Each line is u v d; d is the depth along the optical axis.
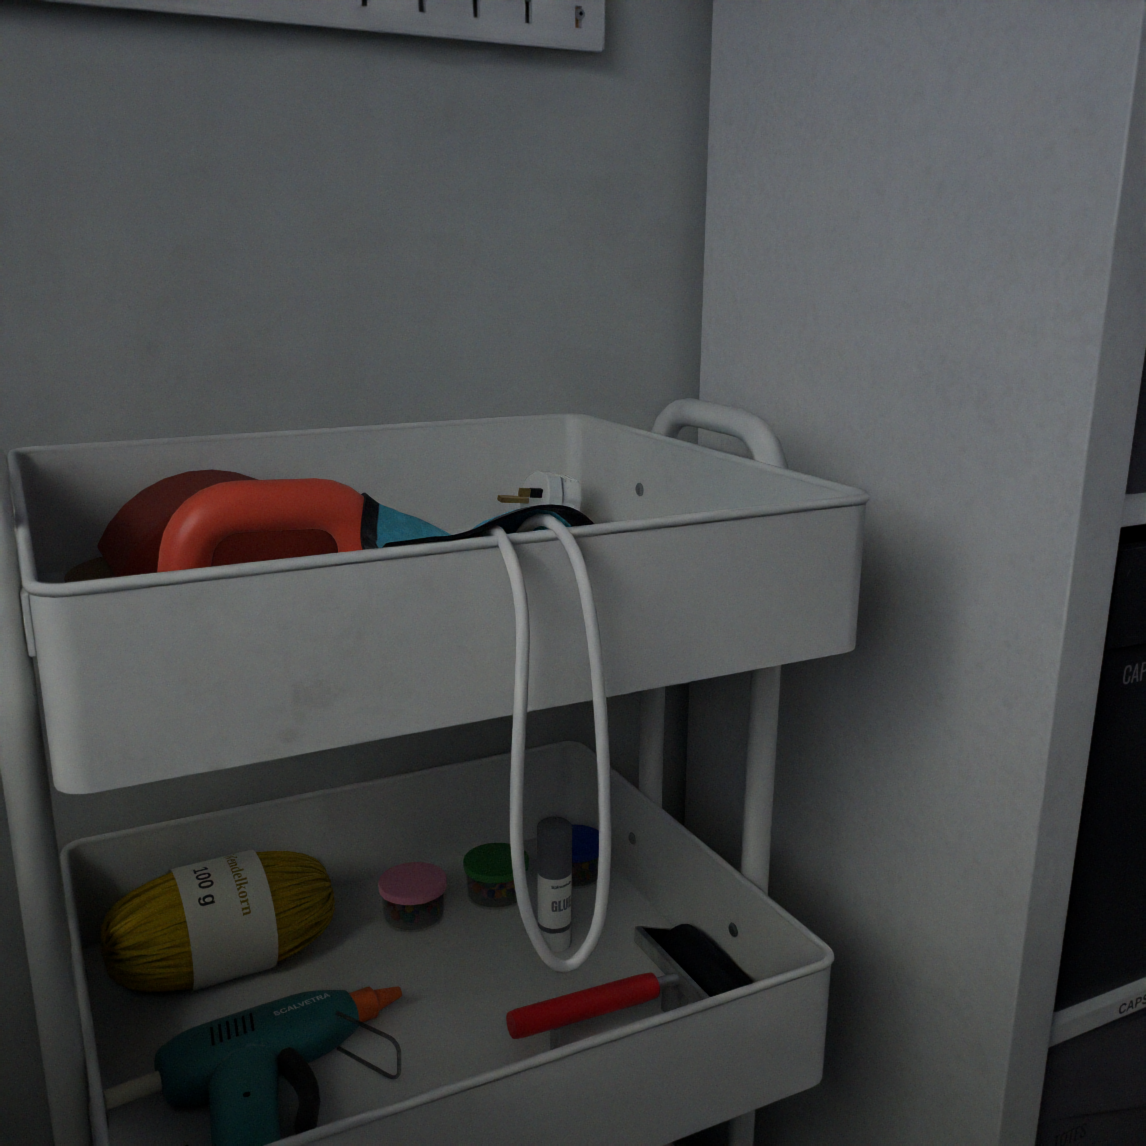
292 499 0.532
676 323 0.952
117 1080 0.687
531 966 0.800
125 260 0.752
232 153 0.766
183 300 0.775
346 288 0.822
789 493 0.660
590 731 1.015
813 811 0.879
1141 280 0.604
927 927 0.777
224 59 0.750
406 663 0.498
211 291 0.781
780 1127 0.975
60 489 0.738
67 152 0.722
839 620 0.606
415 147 0.820
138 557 0.660
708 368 0.938
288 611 0.468
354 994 0.727
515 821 0.506
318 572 0.470
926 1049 0.793
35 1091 0.865
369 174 0.810
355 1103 0.670
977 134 0.659
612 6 0.860
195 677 0.457
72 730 0.442
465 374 0.879
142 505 0.708
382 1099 0.673
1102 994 0.773
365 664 0.489
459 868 0.927
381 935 0.835
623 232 0.910
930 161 0.694
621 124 0.887
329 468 0.815
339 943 0.825
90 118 0.723
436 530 0.578
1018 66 0.628
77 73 0.714
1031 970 0.711
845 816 0.844
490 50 0.827
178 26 0.733
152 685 0.450
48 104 0.711
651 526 0.536
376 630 0.488
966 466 0.697
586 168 0.883
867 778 0.816
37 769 0.533
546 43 0.822
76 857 0.800
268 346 0.807
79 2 0.687
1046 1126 0.786
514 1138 0.593
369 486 0.832
